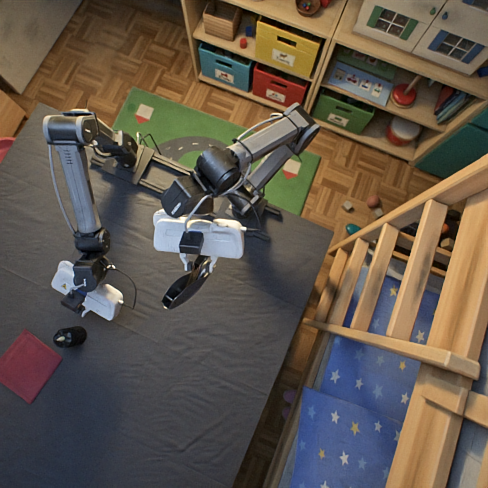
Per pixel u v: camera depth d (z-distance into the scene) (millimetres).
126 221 1129
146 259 1107
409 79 1650
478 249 618
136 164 1134
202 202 682
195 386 1039
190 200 626
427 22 1175
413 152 1904
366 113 1704
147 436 1009
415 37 1246
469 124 1459
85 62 2022
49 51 2031
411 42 1272
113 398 1026
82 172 764
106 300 909
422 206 832
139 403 1025
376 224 1088
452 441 522
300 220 1145
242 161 664
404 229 1566
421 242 756
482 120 1396
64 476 983
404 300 731
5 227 1115
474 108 1395
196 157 1919
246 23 1686
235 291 1095
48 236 1113
